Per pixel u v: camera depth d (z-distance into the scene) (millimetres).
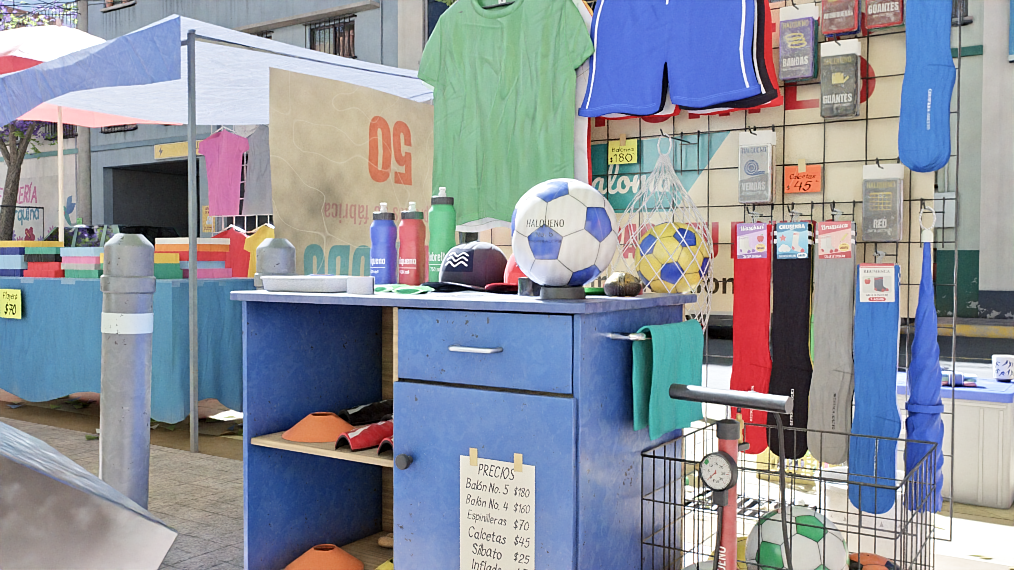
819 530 1825
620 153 2566
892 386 2090
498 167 2580
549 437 1658
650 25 2332
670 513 1815
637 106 2349
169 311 4096
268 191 6270
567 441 1637
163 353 4125
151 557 802
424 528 1824
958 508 3138
